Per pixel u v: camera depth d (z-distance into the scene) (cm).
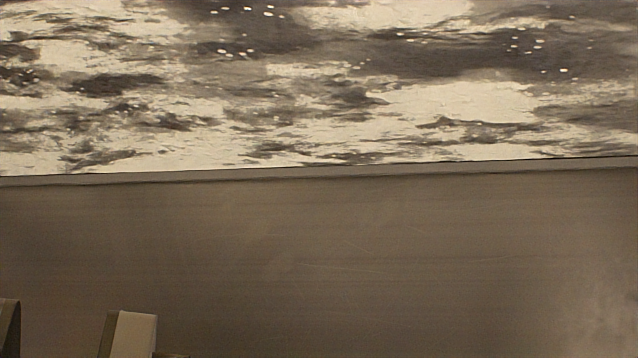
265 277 56.3
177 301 57.2
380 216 55.4
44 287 59.5
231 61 47.5
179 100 51.1
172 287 57.5
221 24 44.7
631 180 52.6
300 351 54.9
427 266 54.2
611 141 51.4
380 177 55.9
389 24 43.6
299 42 45.6
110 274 58.6
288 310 55.6
